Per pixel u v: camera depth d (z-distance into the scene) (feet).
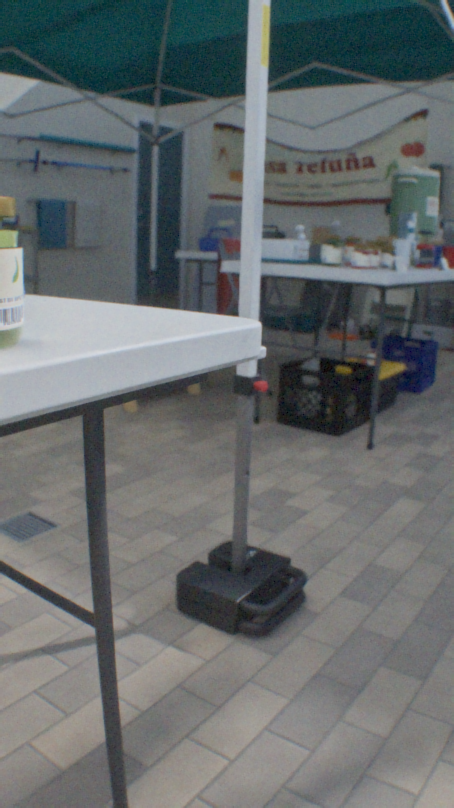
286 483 7.200
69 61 13.506
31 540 5.571
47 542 5.557
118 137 19.227
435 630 4.391
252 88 3.732
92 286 19.642
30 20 11.281
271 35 12.504
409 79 12.312
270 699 3.668
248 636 4.325
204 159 22.089
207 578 4.507
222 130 14.974
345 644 4.243
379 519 6.300
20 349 1.679
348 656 4.106
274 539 5.828
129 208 20.302
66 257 18.530
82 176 18.376
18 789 2.820
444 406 10.864
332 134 19.082
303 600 4.632
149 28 12.703
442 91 16.769
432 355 12.061
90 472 2.158
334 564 5.382
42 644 4.084
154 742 3.261
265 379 10.994
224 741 3.297
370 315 18.815
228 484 7.117
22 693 3.569
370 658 4.081
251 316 4.102
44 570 5.069
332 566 5.347
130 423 9.272
